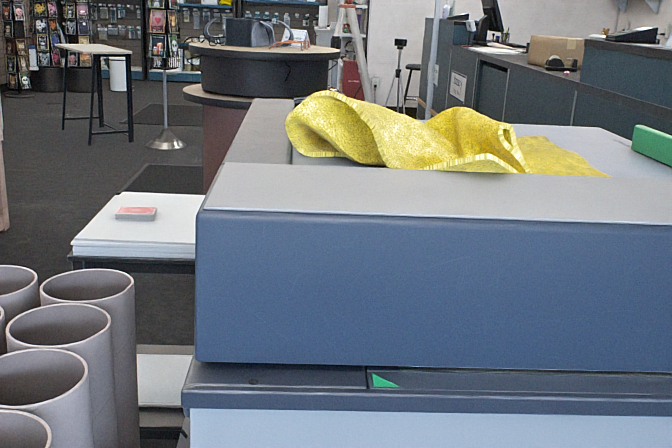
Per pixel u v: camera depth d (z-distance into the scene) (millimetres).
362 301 396
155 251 1504
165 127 5854
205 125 3043
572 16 7972
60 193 4376
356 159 573
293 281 392
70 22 8460
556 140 739
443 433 399
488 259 395
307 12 10391
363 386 392
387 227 389
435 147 566
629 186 484
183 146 5865
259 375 397
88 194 4386
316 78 2947
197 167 5191
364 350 402
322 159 592
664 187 487
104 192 4447
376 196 426
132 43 10414
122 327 630
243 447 396
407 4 7850
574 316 405
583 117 2997
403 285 396
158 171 5015
